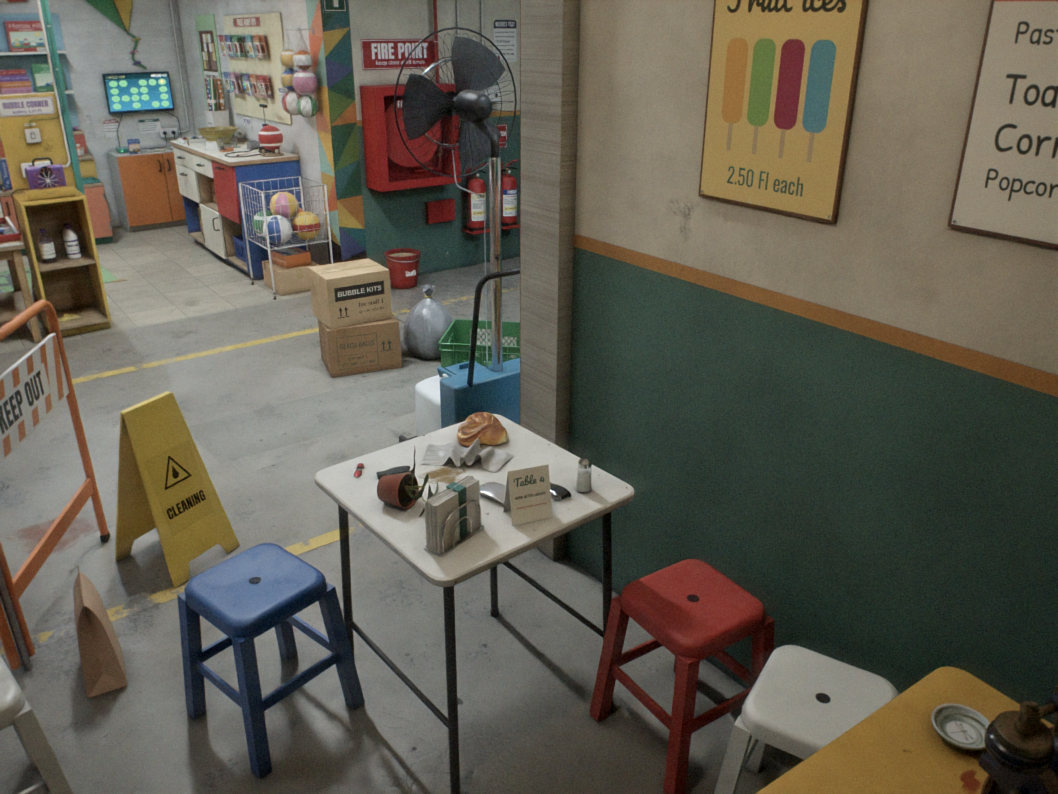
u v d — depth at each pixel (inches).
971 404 64.96
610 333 98.83
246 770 83.71
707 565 86.77
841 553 78.91
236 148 259.78
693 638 76.29
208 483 116.20
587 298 100.73
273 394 170.95
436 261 256.72
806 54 68.67
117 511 112.68
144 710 91.00
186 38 305.39
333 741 87.36
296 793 81.21
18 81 276.06
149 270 259.40
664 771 83.94
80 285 212.61
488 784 82.44
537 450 87.91
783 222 75.27
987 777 44.70
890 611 75.89
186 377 179.18
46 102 194.79
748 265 79.73
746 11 72.31
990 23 56.58
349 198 232.47
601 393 103.02
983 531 66.64
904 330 68.12
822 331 74.67
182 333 205.23
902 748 51.12
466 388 120.00
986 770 43.42
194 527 113.97
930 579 71.69
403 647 100.97
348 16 215.18
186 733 88.07
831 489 78.08
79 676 95.68
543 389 109.03
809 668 72.74
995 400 63.31
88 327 205.63
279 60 238.32
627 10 84.18
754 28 72.09
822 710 68.24
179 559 111.74
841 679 71.46
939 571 70.78
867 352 71.45
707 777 83.22
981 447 65.12
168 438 110.93
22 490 134.68
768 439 82.93
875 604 77.08
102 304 207.66
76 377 179.03
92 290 214.77
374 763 84.74
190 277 251.91
